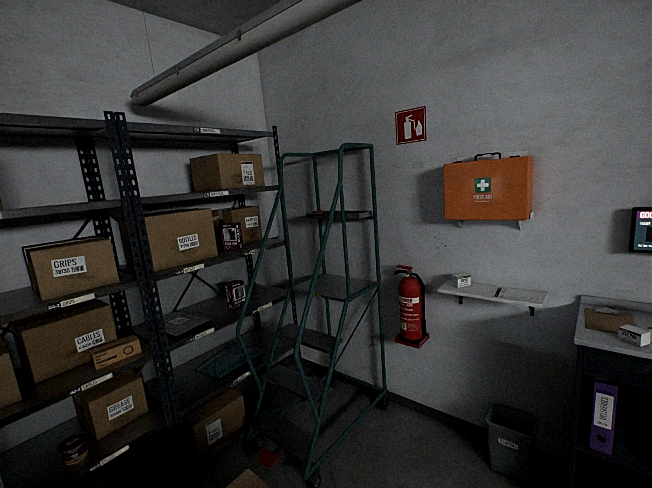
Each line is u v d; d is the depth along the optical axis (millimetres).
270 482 1957
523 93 1644
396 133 2104
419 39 1906
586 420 1576
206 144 2434
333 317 2788
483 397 2089
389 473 1949
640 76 1378
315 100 2460
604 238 1556
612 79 1433
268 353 2414
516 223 1777
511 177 1623
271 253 2978
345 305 2017
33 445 1695
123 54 1988
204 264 1921
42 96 1715
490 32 1681
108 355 1631
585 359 1342
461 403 2194
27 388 1491
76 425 1818
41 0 1691
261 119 2807
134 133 1822
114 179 1989
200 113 2384
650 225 1408
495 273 1896
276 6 1086
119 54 1972
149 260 1742
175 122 2250
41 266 1407
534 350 1845
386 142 2164
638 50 1367
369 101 2183
